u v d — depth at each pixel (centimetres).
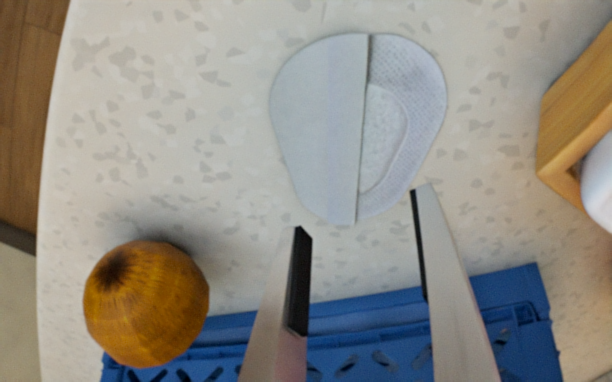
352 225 17.9
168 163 15.7
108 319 15.2
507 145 14.5
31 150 135.9
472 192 16.3
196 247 19.4
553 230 17.8
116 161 15.7
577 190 10.9
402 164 15.3
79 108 13.9
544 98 12.2
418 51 12.0
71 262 21.1
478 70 12.4
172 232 18.7
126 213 17.9
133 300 15.3
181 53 12.4
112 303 15.3
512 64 12.1
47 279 22.6
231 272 20.8
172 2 11.2
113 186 16.7
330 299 22.3
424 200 10.8
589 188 9.5
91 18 11.5
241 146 15.0
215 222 18.1
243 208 17.4
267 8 11.4
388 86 13.0
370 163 15.1
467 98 13.2
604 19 10.4
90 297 15.7
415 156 15.0
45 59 109.8
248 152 15.2
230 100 13.7
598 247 18.7
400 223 17.7
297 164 15.3
